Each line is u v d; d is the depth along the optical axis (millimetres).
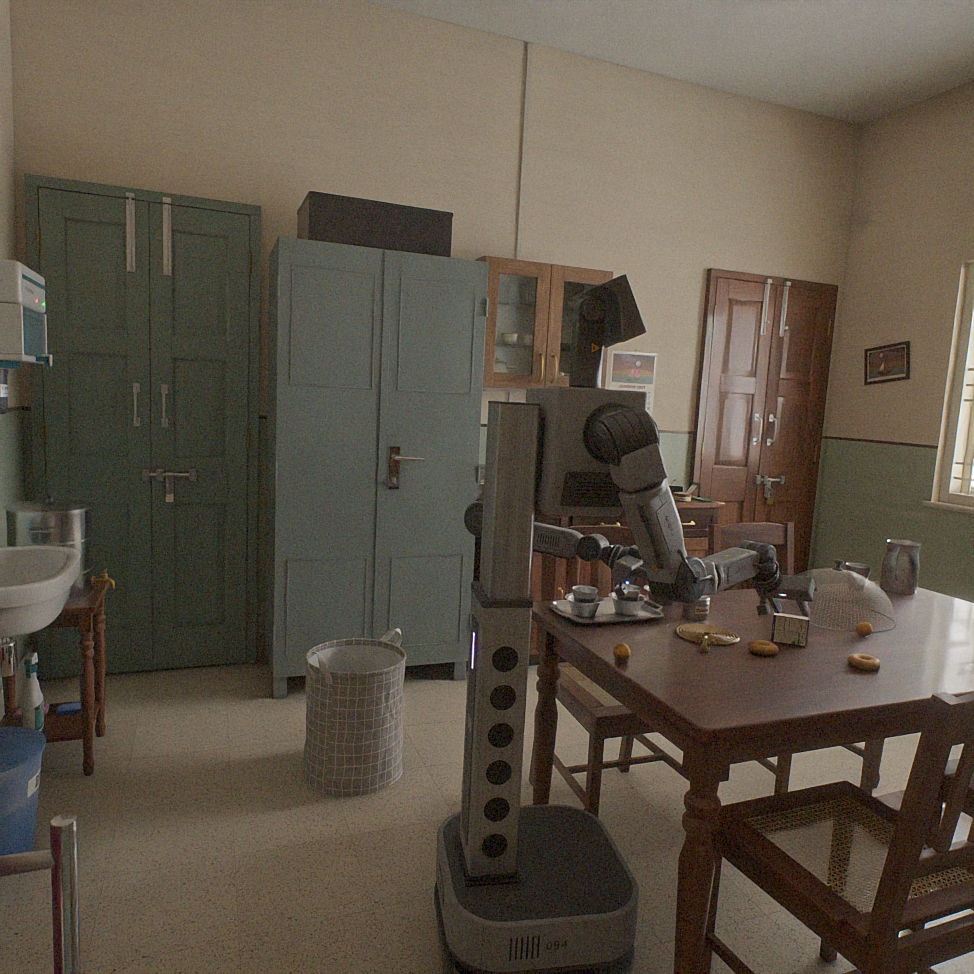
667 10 3287
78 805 2293
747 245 4284
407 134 3494
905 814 1180
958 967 1802
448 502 3285
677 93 3983
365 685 2387
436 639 3356
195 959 1705
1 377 2403
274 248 3053
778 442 4526
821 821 1592
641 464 1370
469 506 1929
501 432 1521
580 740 2908
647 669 1632
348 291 3000
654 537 1422
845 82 3907
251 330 3327
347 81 3364
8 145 2861
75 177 3033
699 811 1418
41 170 2987
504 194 3709
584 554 1792
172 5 3073
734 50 3621
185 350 3239
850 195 4508
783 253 4385
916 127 4114
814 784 2657
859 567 2437
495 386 3524
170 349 3216
